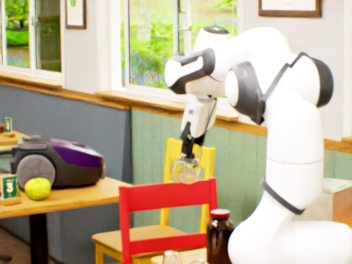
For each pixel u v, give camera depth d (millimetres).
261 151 4201
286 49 1847
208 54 1978
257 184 4251
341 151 3700
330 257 1762
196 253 2796
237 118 4337
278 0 3968
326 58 3743
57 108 6137
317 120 1721
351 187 2736
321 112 3803
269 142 1747
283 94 1754
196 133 2329
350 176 3666
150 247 3288
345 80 3641
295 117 1703
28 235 5628
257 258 1770
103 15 5564
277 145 1725
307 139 1708
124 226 3235
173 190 3314
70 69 6020
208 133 4587
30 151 3708
